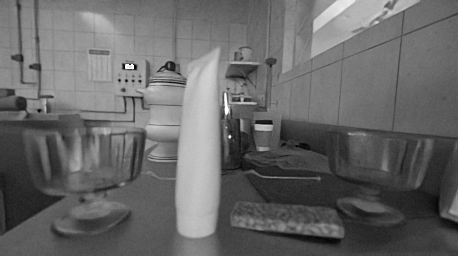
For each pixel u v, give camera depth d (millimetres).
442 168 348
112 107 2312
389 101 476
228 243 214
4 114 1461
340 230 218
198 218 218
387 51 485
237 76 2325
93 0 2206
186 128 216
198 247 206
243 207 264
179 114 546
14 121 1263
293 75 1027
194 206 215
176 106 536
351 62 608
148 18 2269
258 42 1802
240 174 414
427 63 395
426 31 398
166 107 529
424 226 262
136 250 199
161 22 2285
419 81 409
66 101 2264
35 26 2145
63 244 204
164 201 308
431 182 365
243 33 2373
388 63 481
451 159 276
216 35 2348
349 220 265
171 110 534
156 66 2318
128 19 2252
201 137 207
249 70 1979
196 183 212
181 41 2320
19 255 187
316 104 800
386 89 485
